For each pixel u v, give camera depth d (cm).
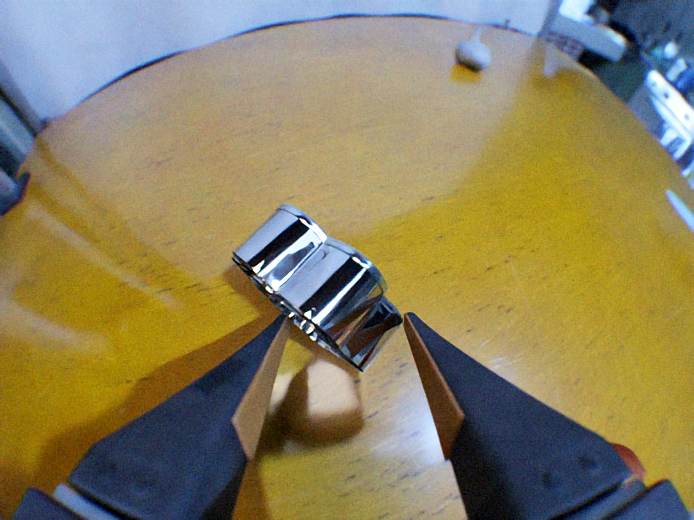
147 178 22.5
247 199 21.2
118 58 33.0
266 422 14.3
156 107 28.4
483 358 16.2
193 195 21.4
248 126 25.5
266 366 8.7
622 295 18.2
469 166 23.8
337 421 14.5
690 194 28.9
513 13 51.1
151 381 14.7
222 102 27.9
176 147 24.4
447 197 21.9
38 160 25.8
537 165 24.8
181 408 5.7
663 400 13.0
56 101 29.0
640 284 18.7
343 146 24.2
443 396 6.9
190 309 17.1
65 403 12.8
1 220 20.5
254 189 21.7
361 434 14.2
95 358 14.9
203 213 20.6
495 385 6.5
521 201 22.2
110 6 23.5
